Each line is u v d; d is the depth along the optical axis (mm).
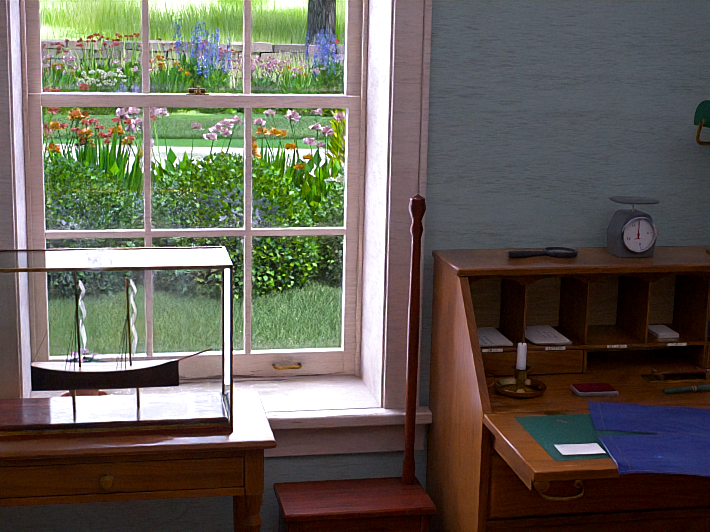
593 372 2963
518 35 2980
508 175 3049
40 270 2518
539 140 3045
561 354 2930
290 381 3311
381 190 3052
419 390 3123
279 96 3188
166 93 3183
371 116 3157
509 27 2972
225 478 2643
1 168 2800
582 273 2859
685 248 3110
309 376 3363
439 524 3021
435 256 2991
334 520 2875
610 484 2734
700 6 3052
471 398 2724
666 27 3047
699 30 3064
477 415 2680
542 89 3020
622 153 3093
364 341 3302
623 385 2862
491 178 3042
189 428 2647
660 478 2755
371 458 3137
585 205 3104
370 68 3159
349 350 3367
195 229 3234
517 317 2944
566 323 3058
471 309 2768
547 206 3085
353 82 3256
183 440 2607
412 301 2931
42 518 3006
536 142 3045
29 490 2568
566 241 3114
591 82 3039
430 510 2892
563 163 3069
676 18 3047
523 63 2997
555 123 3044
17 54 2930
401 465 3156
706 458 2392
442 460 2982
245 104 3176
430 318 3088
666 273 2941
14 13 2861
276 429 3010
